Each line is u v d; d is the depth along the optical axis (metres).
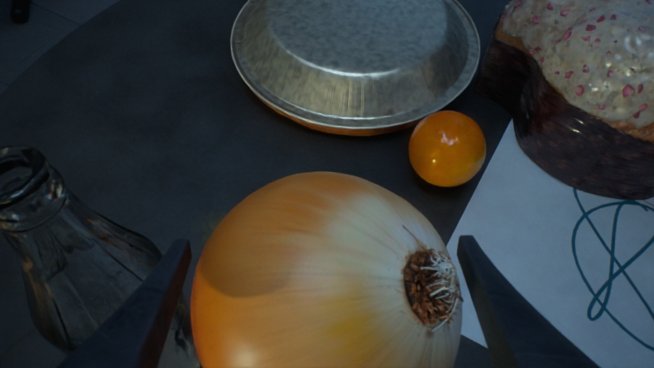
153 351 0.110
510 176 0.448
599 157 0.412
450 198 0.435
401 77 0.454
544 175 0.449
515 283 0.391
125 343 0.105
